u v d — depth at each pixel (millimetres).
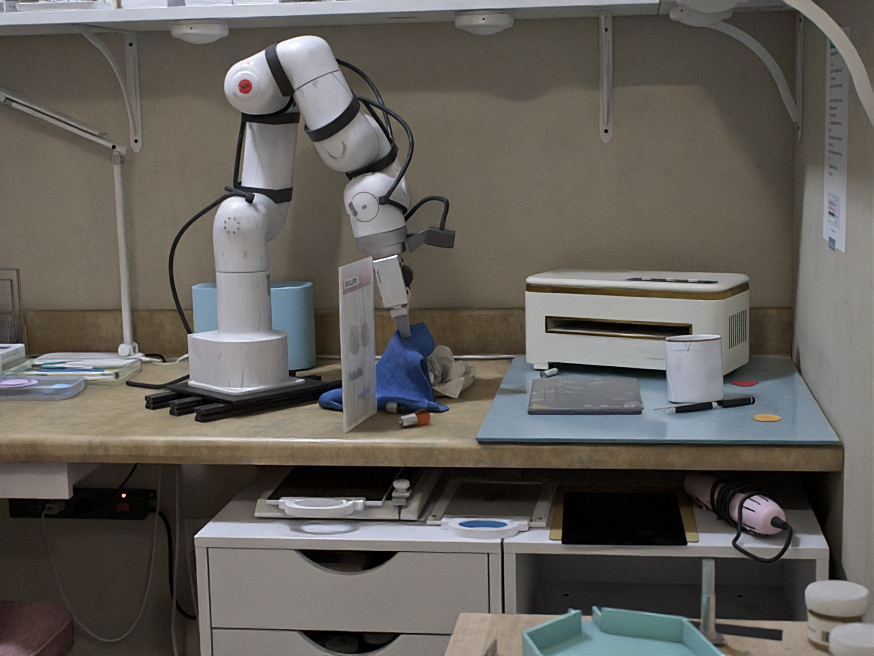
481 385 2225
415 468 2100
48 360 2476
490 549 1818
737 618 2044
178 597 2644
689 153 2390
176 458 1921
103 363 2400
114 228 2550
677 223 2411
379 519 1927
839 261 1829
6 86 2536
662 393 2100
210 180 2511
